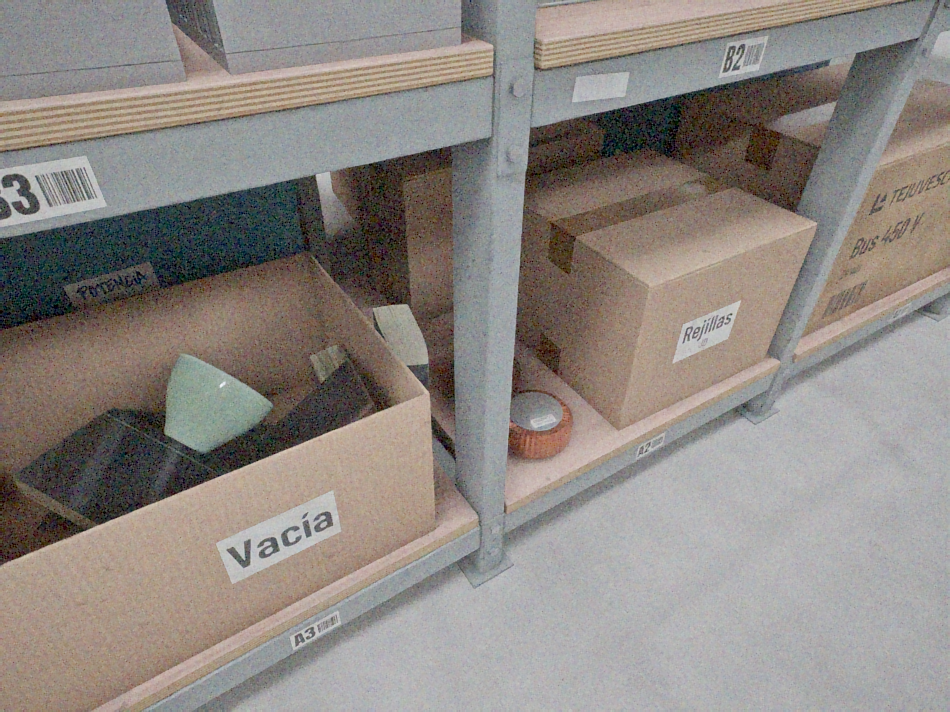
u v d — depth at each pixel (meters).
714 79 0.516
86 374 0.681
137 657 0.531
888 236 0.918
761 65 0.538
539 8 0.477
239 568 0.539
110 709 0.537
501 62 0.397
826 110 0.952
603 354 0.768
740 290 0.763
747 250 0.723
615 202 0.816
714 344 0.803
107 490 0.588
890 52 0.676
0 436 0.669
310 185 0.882
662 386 0.792
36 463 0.590
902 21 0.617
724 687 0.673
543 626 0.720
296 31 0.333
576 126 0.961
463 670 0.680
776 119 0.920
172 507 0.464
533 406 0.760
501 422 0.611
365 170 0.910
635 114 1.075
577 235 0.743
